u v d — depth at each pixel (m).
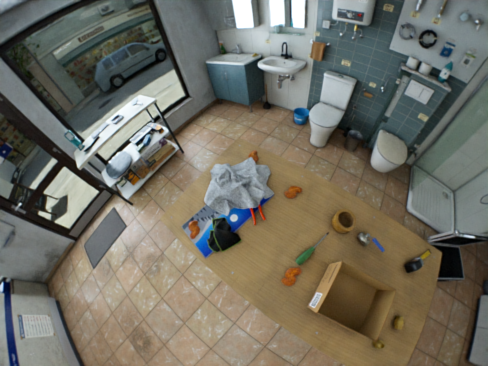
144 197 1.995
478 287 0.658
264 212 0.758
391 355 0.332
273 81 2.190
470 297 0.658
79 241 1.814
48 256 1.471
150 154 2.003
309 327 0.483
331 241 0.636
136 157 1.764
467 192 0.963
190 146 2.327
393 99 1.170
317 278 0.574
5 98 0.579
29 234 1.175
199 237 0.741
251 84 2.116
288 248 0.658
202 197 0.852
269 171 0.858
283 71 1.577
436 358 0.541
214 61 2.003
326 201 0.731
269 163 0.894
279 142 2.092
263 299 0.571
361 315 0.455
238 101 2.428
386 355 0.339
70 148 1.352
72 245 1.785
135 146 1.889
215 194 0.834
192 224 0.762
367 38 0.977
